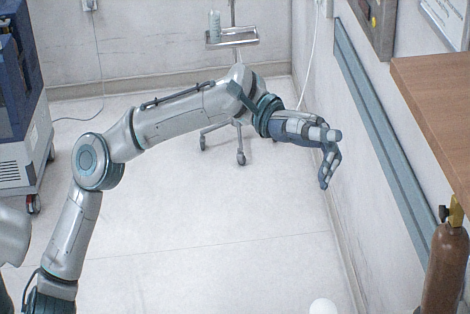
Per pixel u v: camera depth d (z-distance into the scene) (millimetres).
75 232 1102
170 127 1047
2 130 2848
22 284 2752
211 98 1005
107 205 3162
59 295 1124
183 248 2880
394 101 1822
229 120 3486
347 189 2582
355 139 2372
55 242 1113
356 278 2506
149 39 3883
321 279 2671
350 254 2604
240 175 3290
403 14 1676
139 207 3134
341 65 2443
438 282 1092
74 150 1094
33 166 2996
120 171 1124
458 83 932
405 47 1681
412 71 969
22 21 2983
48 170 3435
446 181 1441
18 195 3041
